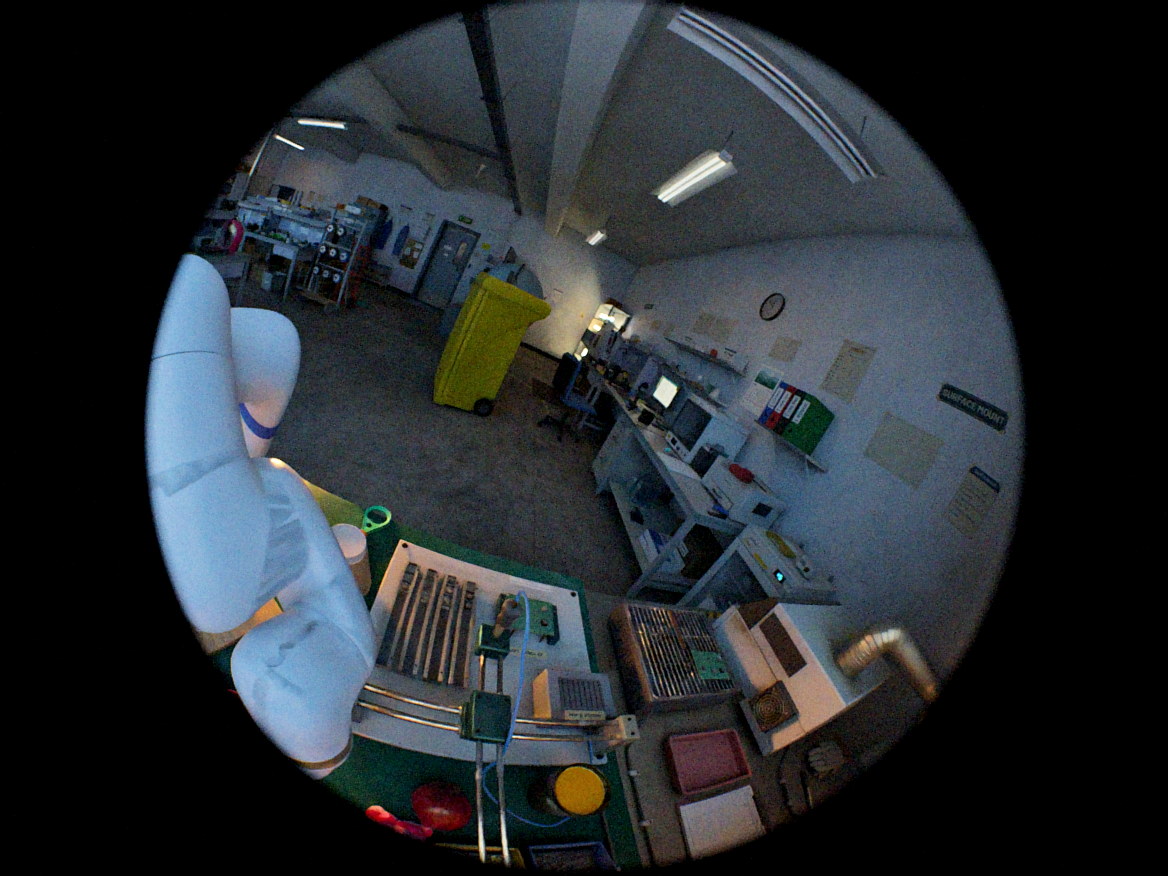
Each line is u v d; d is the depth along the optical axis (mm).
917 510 1032
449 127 3129
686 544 2075
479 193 6122
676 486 1836
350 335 3218
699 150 2022
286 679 85
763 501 1703
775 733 454
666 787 357
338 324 3308
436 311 6829
